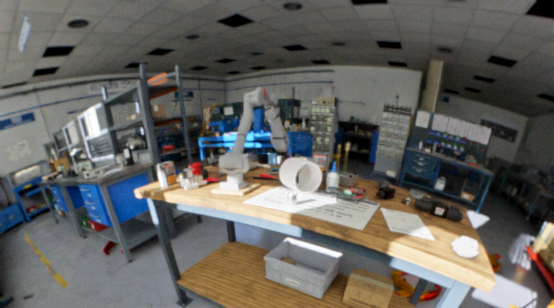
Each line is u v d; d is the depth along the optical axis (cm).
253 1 195.4
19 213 361.6
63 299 173.7
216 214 93.9
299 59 498.1
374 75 503.3
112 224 184.5
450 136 335.7
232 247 182.9
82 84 361.8
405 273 192.4
